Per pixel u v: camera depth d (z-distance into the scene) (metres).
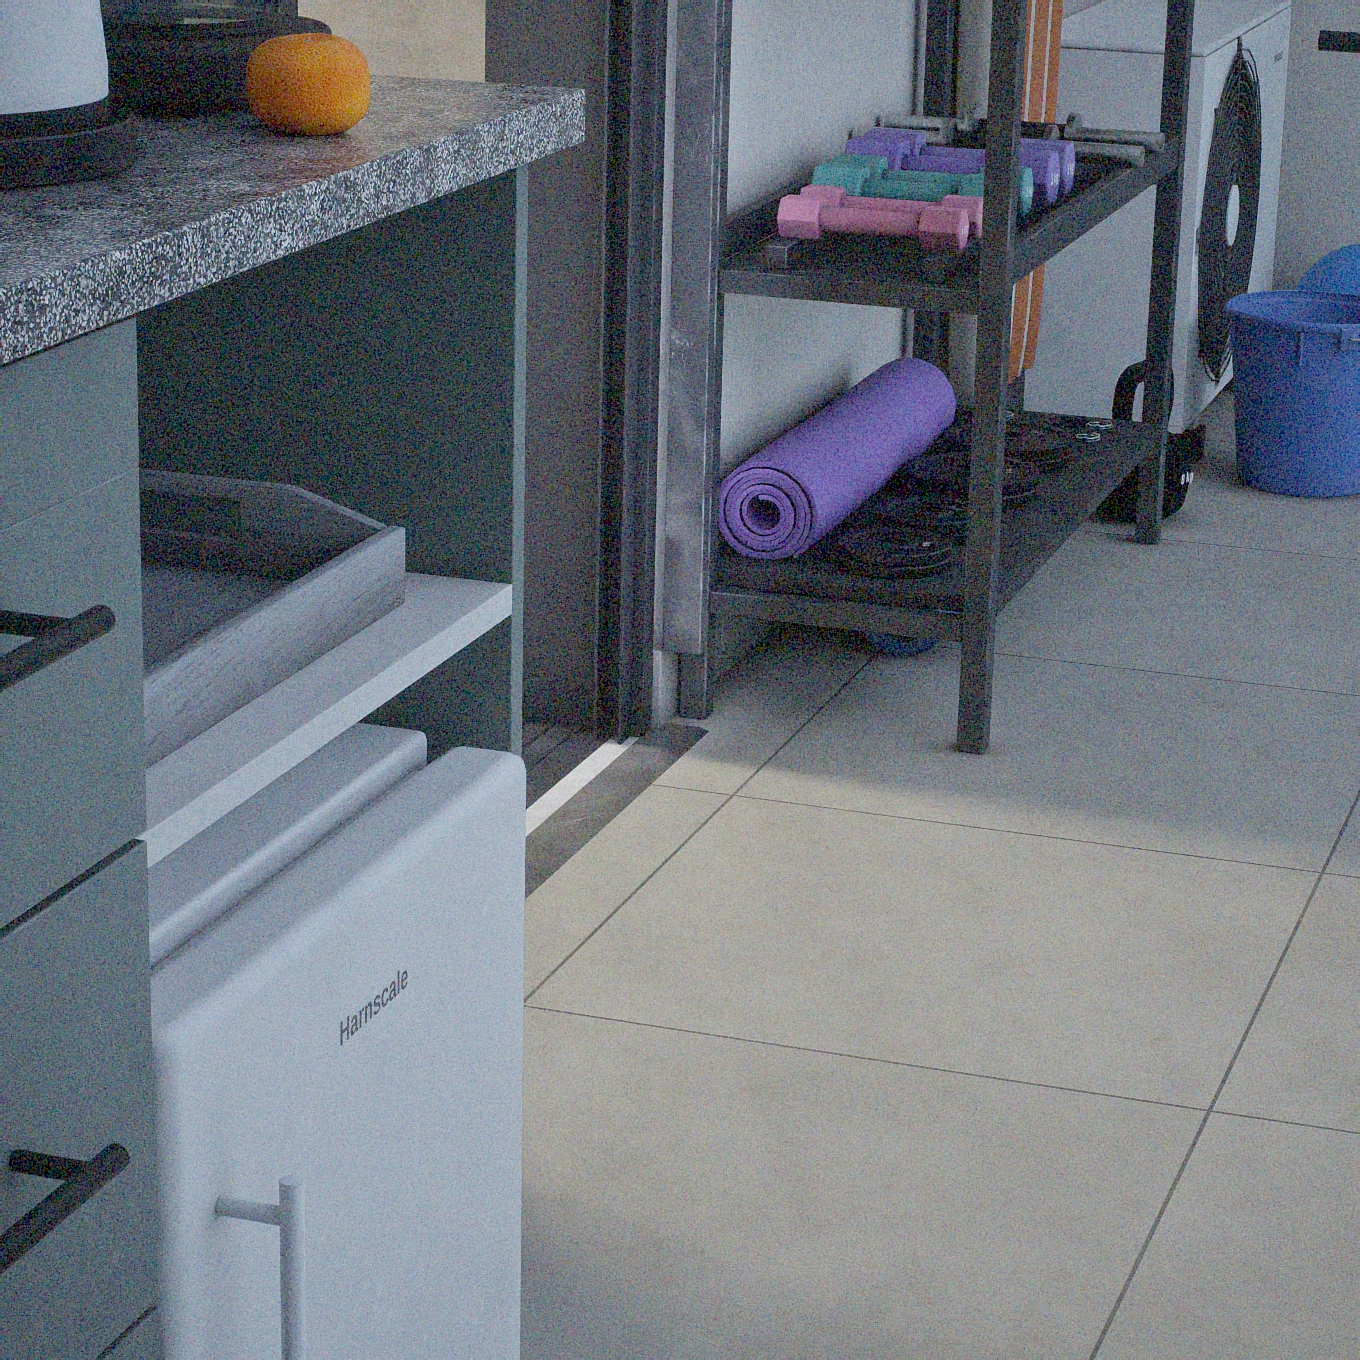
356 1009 1.797
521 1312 2.465
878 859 3.379
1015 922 3.224
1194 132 4.780
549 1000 3.018
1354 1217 2.642
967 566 3.642
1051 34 4.742
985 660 3.664
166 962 1.712
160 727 1.677
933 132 4.198
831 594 3.732
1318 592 4.346
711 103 3.537
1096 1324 2.467
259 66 1.726
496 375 1.969
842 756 3.680
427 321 1.974
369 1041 1.819
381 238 1.969
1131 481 4.615
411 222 1.961
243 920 1.736
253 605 1.785
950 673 3.976
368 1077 1.823
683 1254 2.558
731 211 3.818
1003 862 3.379
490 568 2.003
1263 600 4.304
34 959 1.452
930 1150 2.742
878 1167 2.709
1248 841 3.453
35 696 1.426
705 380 3.621
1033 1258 2.565
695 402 3.631
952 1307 2.487
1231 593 4.331
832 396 4.297
